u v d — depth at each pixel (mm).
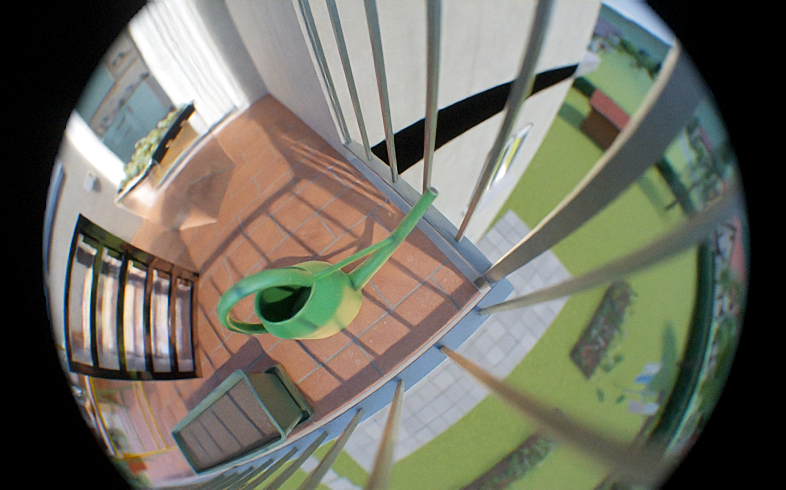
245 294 248
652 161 64
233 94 828
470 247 471
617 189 107
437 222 496
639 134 64
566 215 176
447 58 540
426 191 318
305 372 478
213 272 592
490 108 980
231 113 956
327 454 194
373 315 517
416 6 314
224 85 733
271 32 328
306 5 196
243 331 346
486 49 574
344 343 499
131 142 1114
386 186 639
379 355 485
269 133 798
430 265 548
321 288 358
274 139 775
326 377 472
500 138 196
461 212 2281
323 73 378
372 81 481
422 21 368
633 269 79
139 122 1059
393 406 250
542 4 51
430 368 396
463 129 993
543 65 879
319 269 379
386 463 115
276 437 317
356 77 442
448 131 925
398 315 513
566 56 912
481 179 272
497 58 650
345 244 583
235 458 281
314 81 411
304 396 456
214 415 324
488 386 128
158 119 1345
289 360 490
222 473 276
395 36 384
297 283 308
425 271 544
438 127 852
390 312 517
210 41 428
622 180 99
